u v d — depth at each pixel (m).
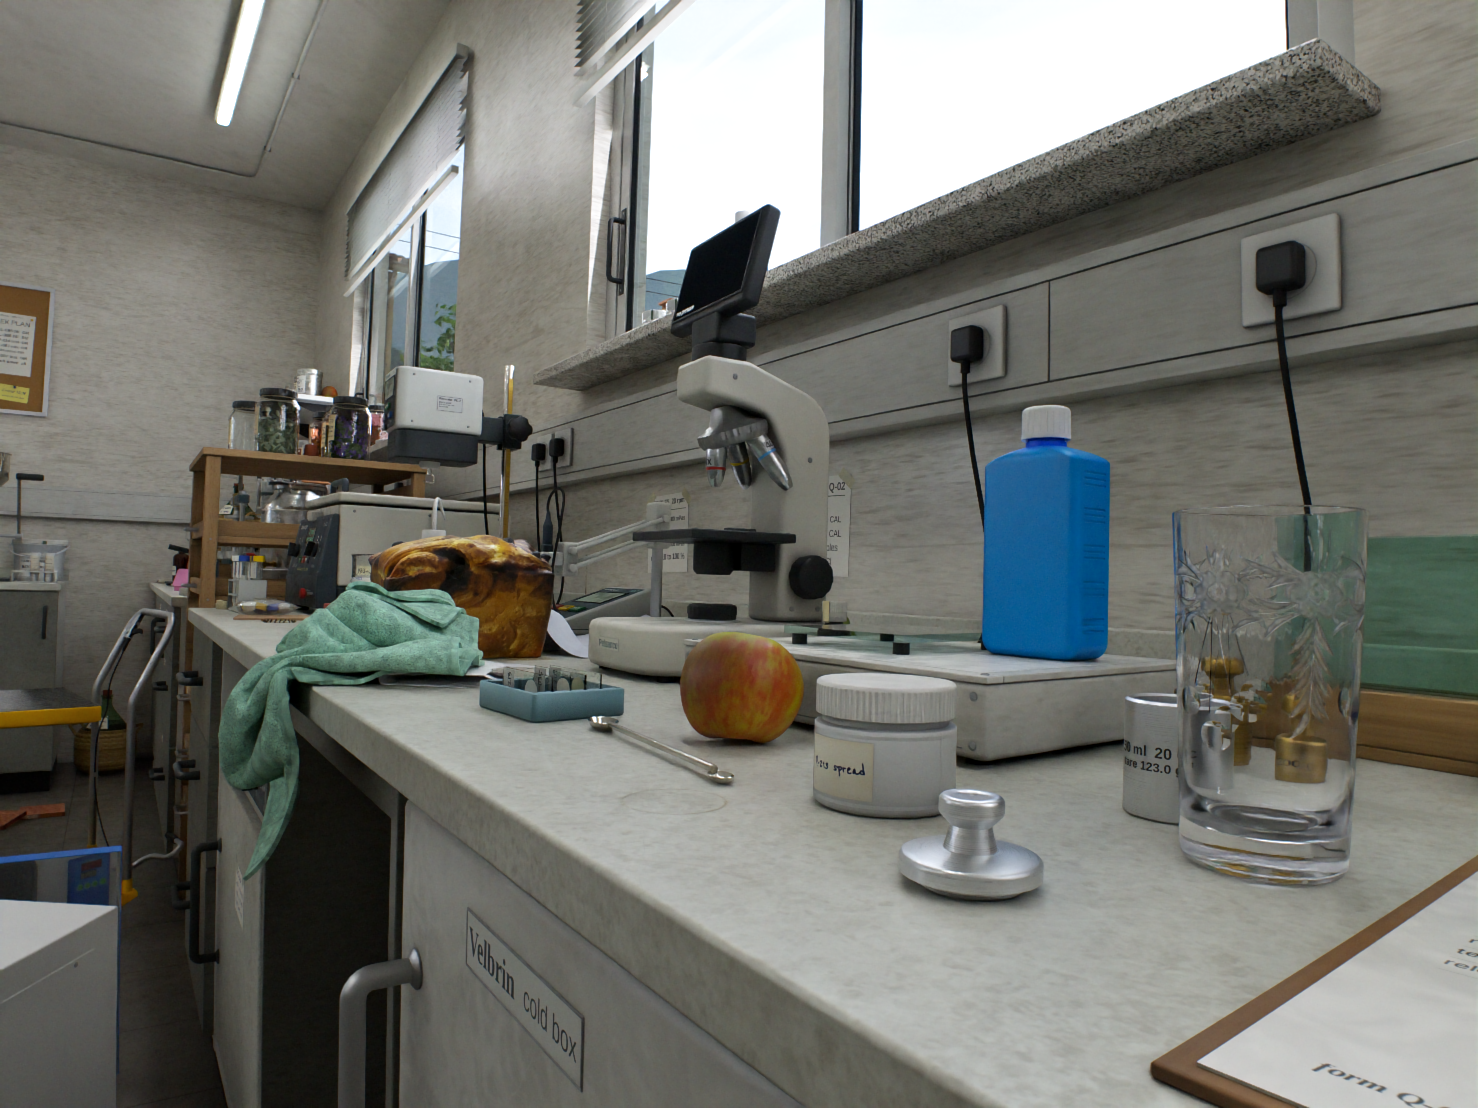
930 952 0.250
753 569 0.996
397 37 3.423
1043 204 1.011
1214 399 0.902
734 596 1.581
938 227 1.089
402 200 3.436
